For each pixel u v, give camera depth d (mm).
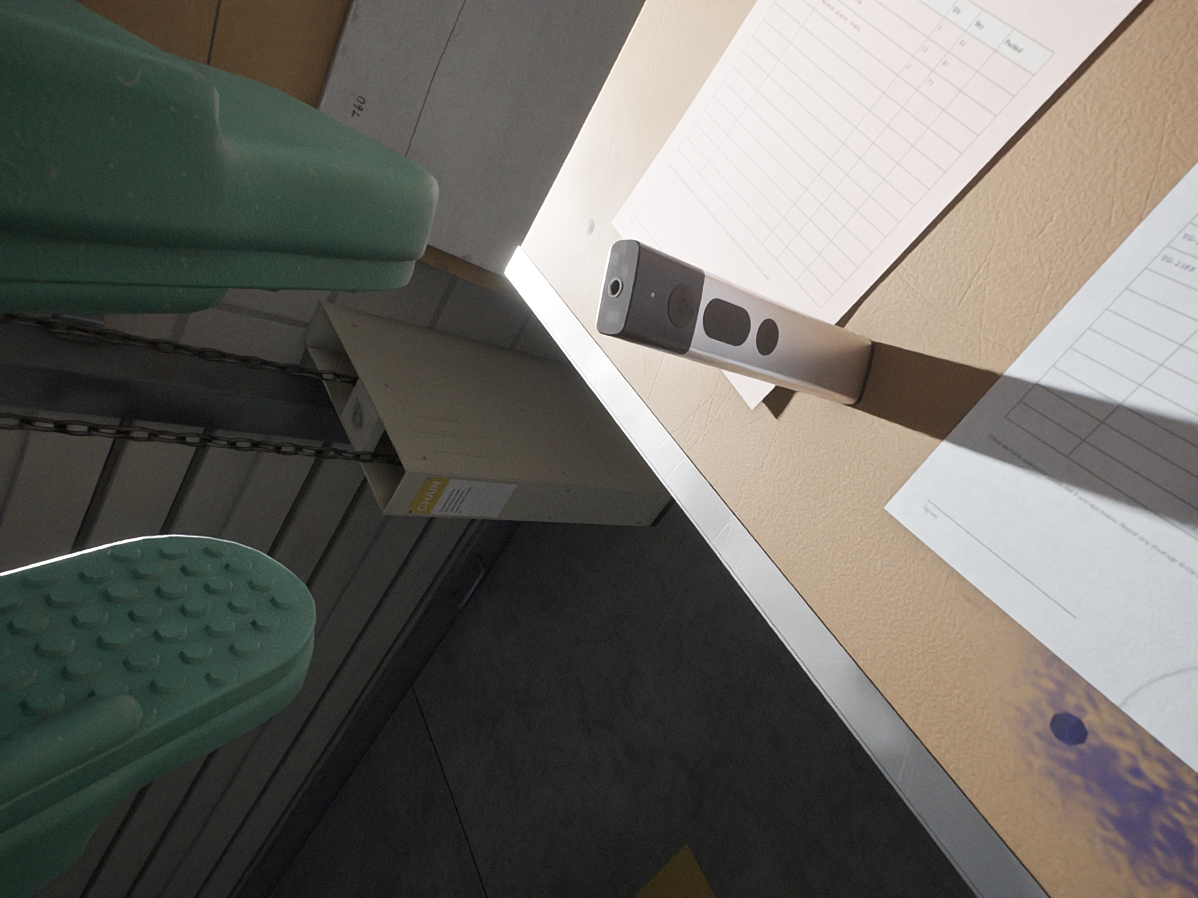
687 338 228
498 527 1856
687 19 395
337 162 64
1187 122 246
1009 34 284
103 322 1186
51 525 1328
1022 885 257
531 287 469
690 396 370
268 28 1034
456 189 1211
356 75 1073
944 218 292
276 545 1590
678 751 1488
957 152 291
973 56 292
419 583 1888
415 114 1125
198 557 101
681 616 1509
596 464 1444
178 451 1338
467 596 1902
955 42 297
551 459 1362
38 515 1305
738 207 359
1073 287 261
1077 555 251
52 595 88
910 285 298
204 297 58
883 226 308
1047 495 258
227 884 2463
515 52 1119
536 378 1598
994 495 269
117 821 1974
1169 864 234
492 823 1869
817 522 316
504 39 1105
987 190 283
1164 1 255
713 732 1433
